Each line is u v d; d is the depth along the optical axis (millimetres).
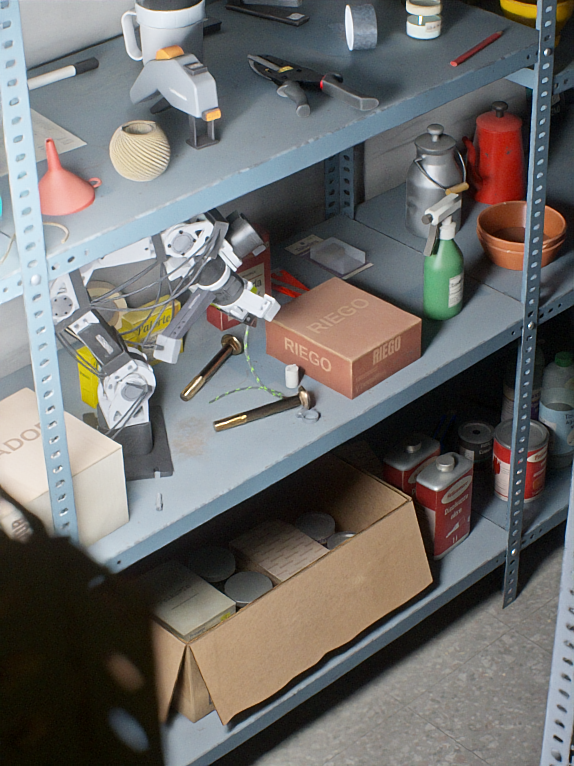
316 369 2798
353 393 2759
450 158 3119
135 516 2530
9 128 1995
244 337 2663
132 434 2614
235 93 2514
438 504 3149
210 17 2718
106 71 2594
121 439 2616
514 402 3122
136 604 435
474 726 3083
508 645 3258
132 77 2572
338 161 3211
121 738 479
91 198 2239
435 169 3115
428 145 3104
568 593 1779
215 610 2902
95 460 2412
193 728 2881
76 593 460
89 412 2752
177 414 2743
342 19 2741
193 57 2337
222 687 2825
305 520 3215
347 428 2726
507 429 3352
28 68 2634
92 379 2728
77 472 2391
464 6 2779
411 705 3133
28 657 470
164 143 2268
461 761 3012
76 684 483
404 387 2792
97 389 2641
